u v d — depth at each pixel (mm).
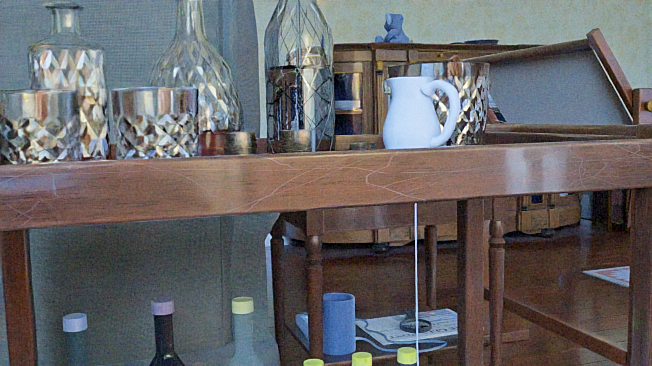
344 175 580
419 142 749
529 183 637
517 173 632
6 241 875
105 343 1229
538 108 1863
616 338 2215
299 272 3284
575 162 650
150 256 1225
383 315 1924
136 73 1144
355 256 3624
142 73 1148
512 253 3596
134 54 1136
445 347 1650
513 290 2853
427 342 1684
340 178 580
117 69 1132
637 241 716
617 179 667
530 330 2325
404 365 2034
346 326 1613
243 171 554
